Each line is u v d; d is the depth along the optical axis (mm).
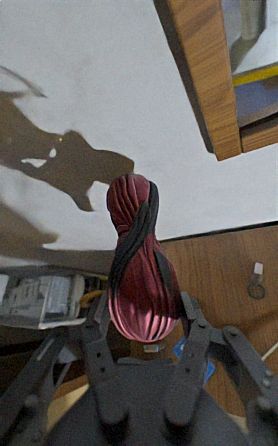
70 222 460
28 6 124
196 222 457
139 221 179
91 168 273
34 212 409
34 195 344
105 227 490
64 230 511
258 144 207
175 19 116
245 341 115
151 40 139
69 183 308
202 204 373
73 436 74
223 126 186
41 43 141
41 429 81
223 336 122
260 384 91
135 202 189
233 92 158
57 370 118
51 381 105
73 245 647
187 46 128
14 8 125
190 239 528
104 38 139
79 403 85
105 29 134
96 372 93
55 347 112
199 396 87
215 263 472
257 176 289
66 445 72
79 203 371
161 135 219
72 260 881
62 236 558
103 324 139
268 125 191
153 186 212
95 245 646
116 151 242
